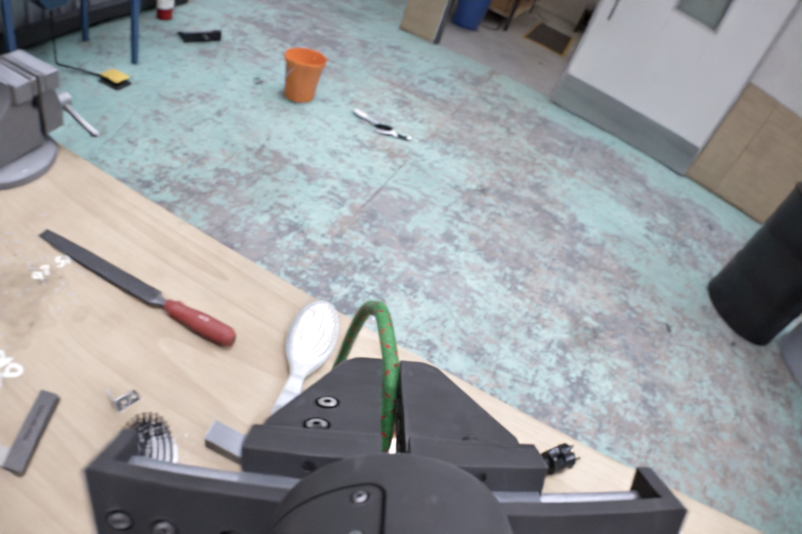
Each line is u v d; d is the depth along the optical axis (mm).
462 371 1815
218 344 591
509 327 2051
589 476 611
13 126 622
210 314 618
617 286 2508
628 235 2935
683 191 3809
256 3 3931
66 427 454
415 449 115
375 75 3449
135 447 113
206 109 2530
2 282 538
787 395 2328
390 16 4637
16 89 576
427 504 80
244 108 2640
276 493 100
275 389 574
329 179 2397
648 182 3660
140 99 2429
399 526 73
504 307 2128
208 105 2563
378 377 173
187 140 2292
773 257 2317
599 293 2413
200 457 487
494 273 2269
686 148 3903
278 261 1924
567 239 2670
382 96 3228
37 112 669
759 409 2169
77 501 408
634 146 4143
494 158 3070
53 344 512
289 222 2098
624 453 1751
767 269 2355
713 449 1889
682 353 2287
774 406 2224
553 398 1848
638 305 2450
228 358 582
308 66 2646
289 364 589
